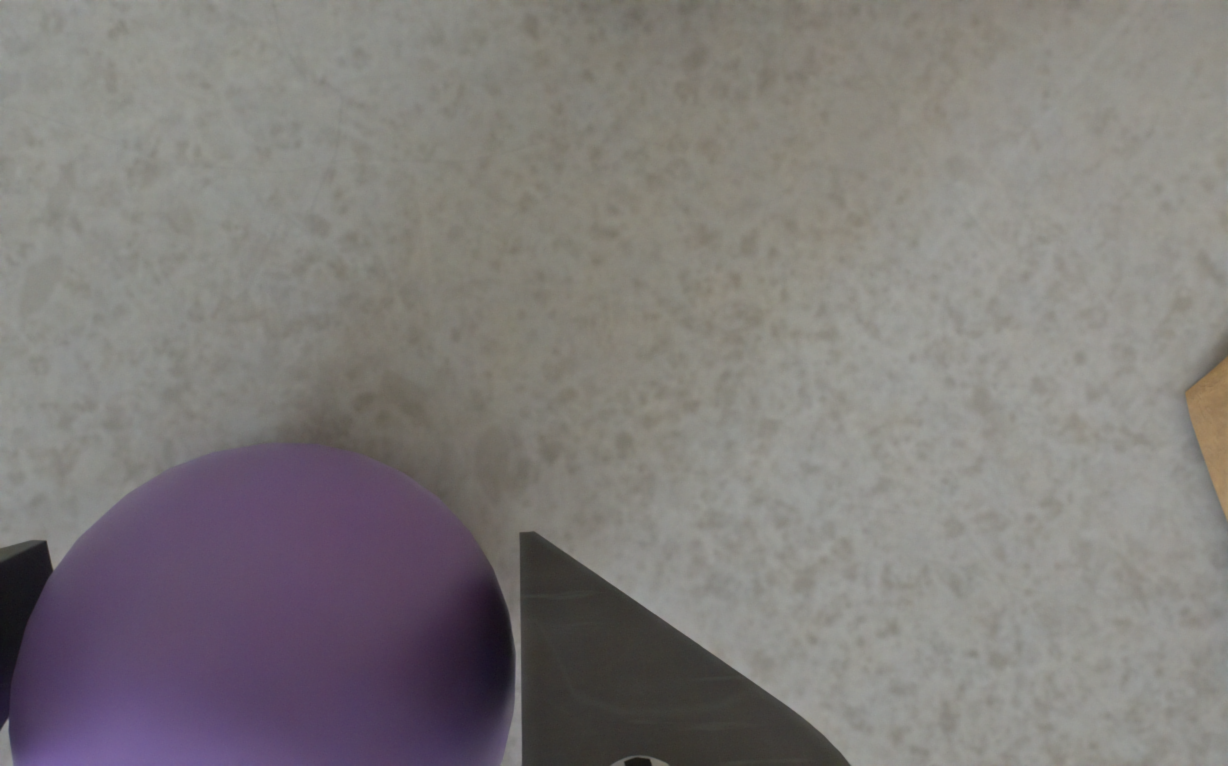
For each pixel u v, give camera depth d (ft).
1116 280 0.514
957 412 0.516
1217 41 0.512
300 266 0.516
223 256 0.516
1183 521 0.516
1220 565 0.517
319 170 0.515
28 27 0.514
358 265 0.516
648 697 0.311
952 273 0.514
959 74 0.513
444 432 0.517
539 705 0.309
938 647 0.518
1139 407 0.515
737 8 0.512
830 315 0.515
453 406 0.517
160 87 0.514
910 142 0.513
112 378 0.517
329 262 0.516
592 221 0.515
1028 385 0.515
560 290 0.515
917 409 0.516
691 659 0.334
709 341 0.516
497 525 0.518
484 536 0.518
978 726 0.519
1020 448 0.516
